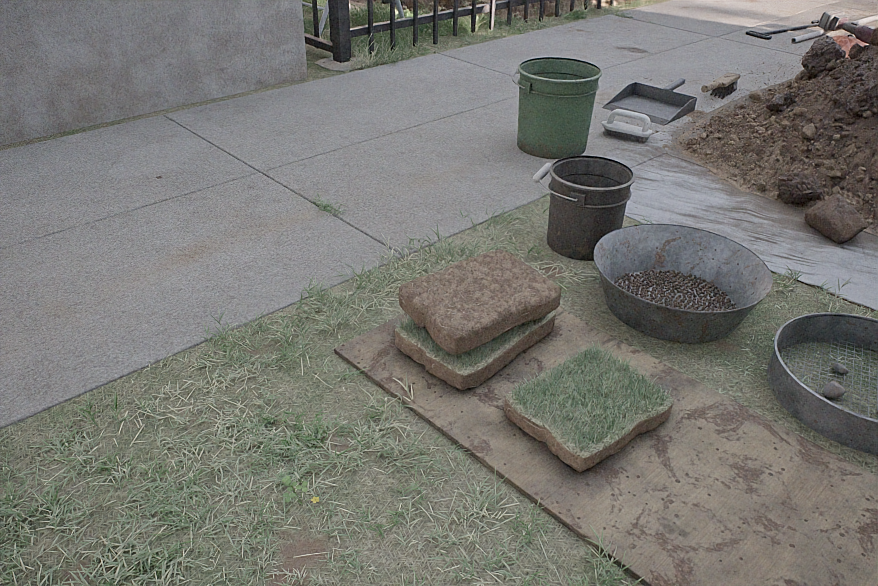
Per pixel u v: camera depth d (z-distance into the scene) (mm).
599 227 1614
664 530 1015
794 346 1403
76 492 1066
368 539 1006
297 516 1037
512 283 1331
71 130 2282
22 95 2152
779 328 1453
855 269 1647
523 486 1077
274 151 2132
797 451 1149
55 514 1020
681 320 1349
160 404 1228
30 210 1785
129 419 1196
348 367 1322
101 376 1263
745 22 3685
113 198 1850
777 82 2819
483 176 2012
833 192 1911
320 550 990
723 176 2062
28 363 1289
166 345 1341
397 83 2710
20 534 993
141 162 2045
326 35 3244
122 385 1252
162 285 1512
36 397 1215
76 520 1023
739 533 1013
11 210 1783
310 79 2779
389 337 1381
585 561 983
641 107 2522
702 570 961
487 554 990
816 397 1179
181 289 1501
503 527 1028
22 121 2181
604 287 1464
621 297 1401
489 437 1161
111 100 2332
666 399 1185
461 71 2857
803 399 1208
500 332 1259
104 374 1268
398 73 2817
